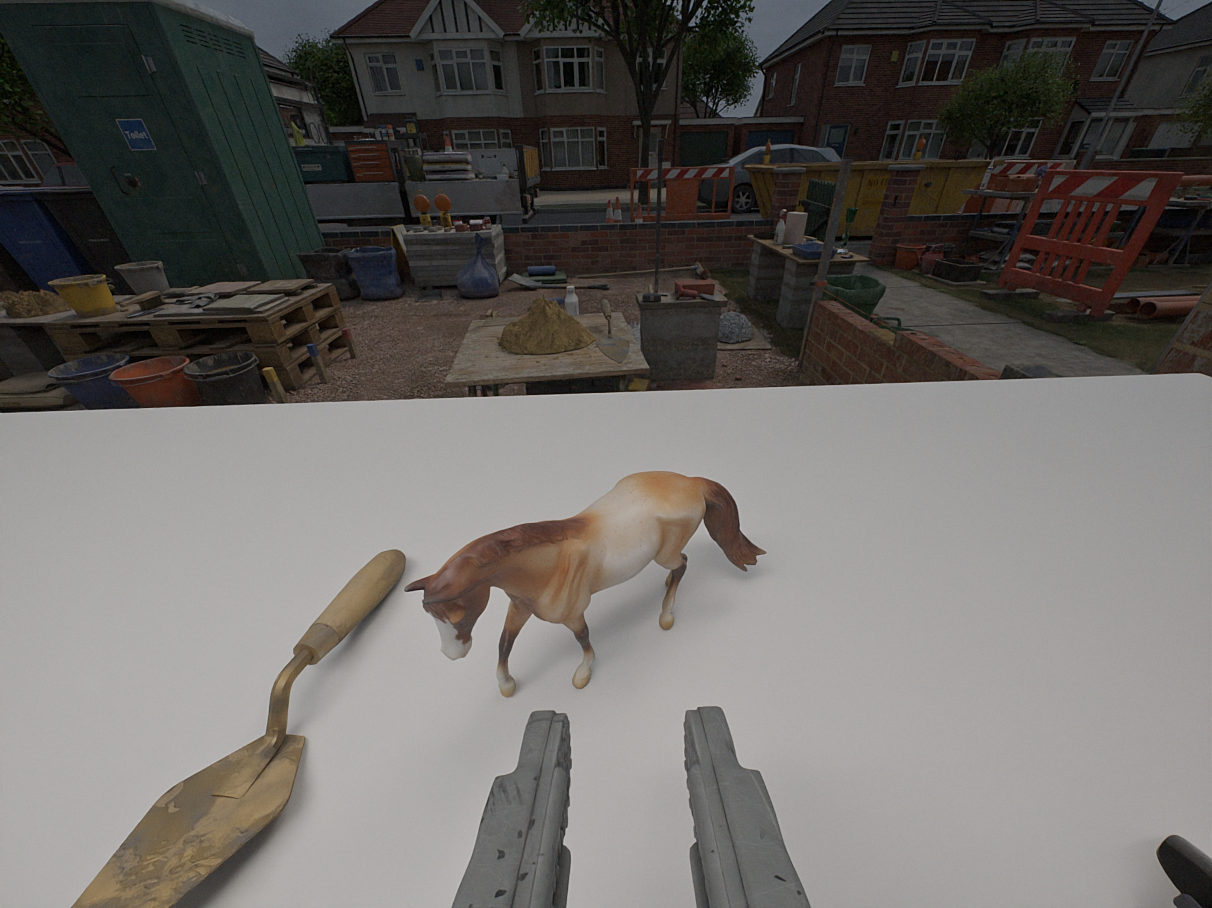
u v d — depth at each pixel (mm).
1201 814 232
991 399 622
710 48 12151
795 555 387
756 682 294
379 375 2919
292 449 549
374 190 6279
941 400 623
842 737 266
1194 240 5493
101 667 313
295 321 2869
